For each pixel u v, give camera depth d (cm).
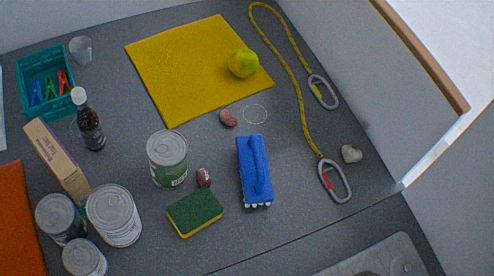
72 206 63.8
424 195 76.3
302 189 82.3
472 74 102.5
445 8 118.5
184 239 74.0
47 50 86.8
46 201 63.5
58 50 95.5
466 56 106.4
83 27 100.6
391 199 83.0
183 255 72.2
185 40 100.6
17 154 78.7
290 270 72.8
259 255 73.8
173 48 98.8
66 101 86.9
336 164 85.3
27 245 67.6
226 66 97.3
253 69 91.8
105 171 79.5
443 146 89.6
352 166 86.5
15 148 79.4
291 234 76.7
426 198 75.9
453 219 69.0
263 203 79.7
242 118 90.1
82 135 76.2
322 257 74.7
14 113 84.1
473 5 123.4
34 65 88.5
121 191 65.9
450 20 115.1
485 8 124.2
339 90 96.9
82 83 90.7
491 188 58.0
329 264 74.0
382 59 77.7
